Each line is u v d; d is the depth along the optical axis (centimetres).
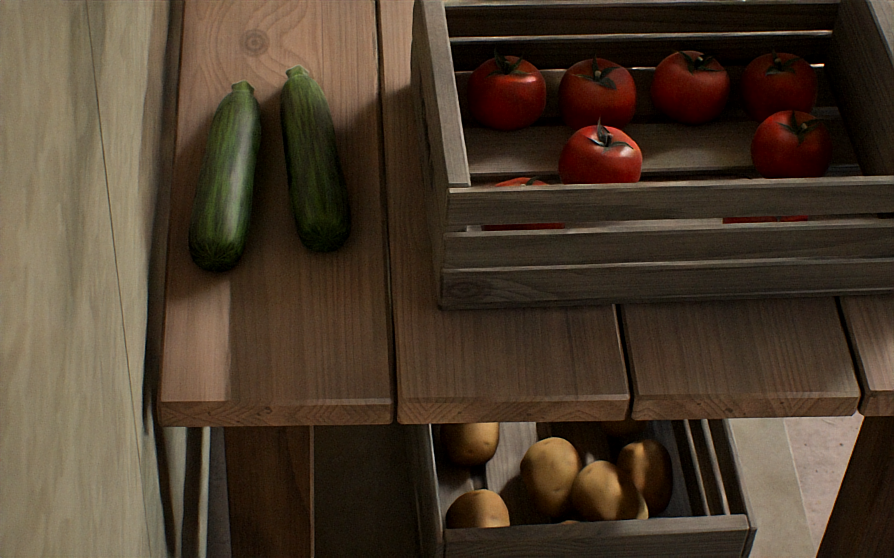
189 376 134.9
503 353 138.0
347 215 143.0
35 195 81.4
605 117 151.1
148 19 142.1
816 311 142.8
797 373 138.2
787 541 199.6
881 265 141.0
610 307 141.9
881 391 137.4
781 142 147.7
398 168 151.4
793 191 134.1
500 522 193.1
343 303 140.8
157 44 150.8
